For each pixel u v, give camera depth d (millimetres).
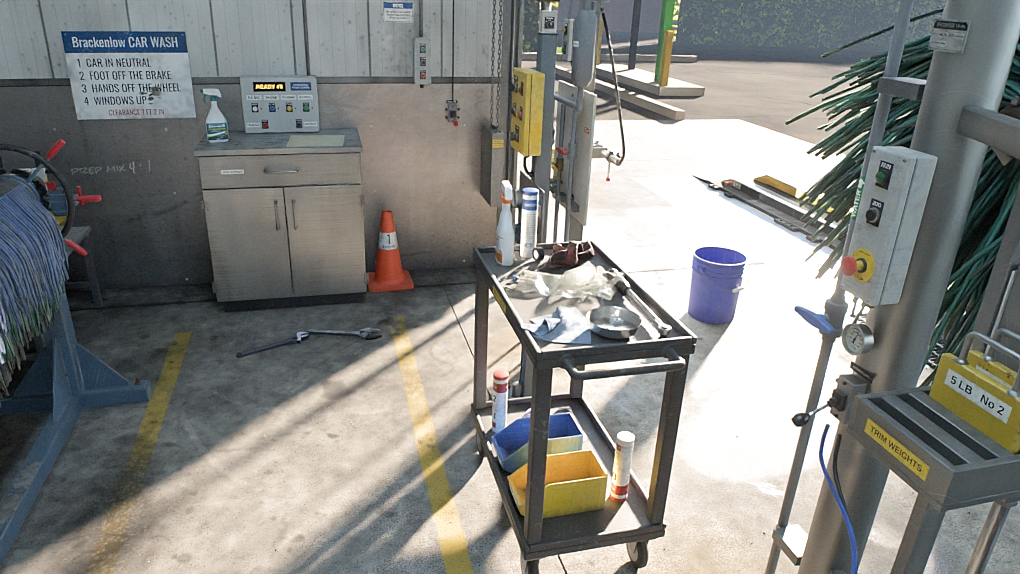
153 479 2544
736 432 2953
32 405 2884
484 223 4488
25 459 2508
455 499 2510
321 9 3765
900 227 1313
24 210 2299
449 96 4119
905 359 1436
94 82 3619
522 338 1876
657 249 5022
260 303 3874
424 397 3125
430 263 4503
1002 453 925
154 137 3804
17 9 3412
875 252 1350
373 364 3378
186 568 2164
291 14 3741
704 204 6137
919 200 1298
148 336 3554
